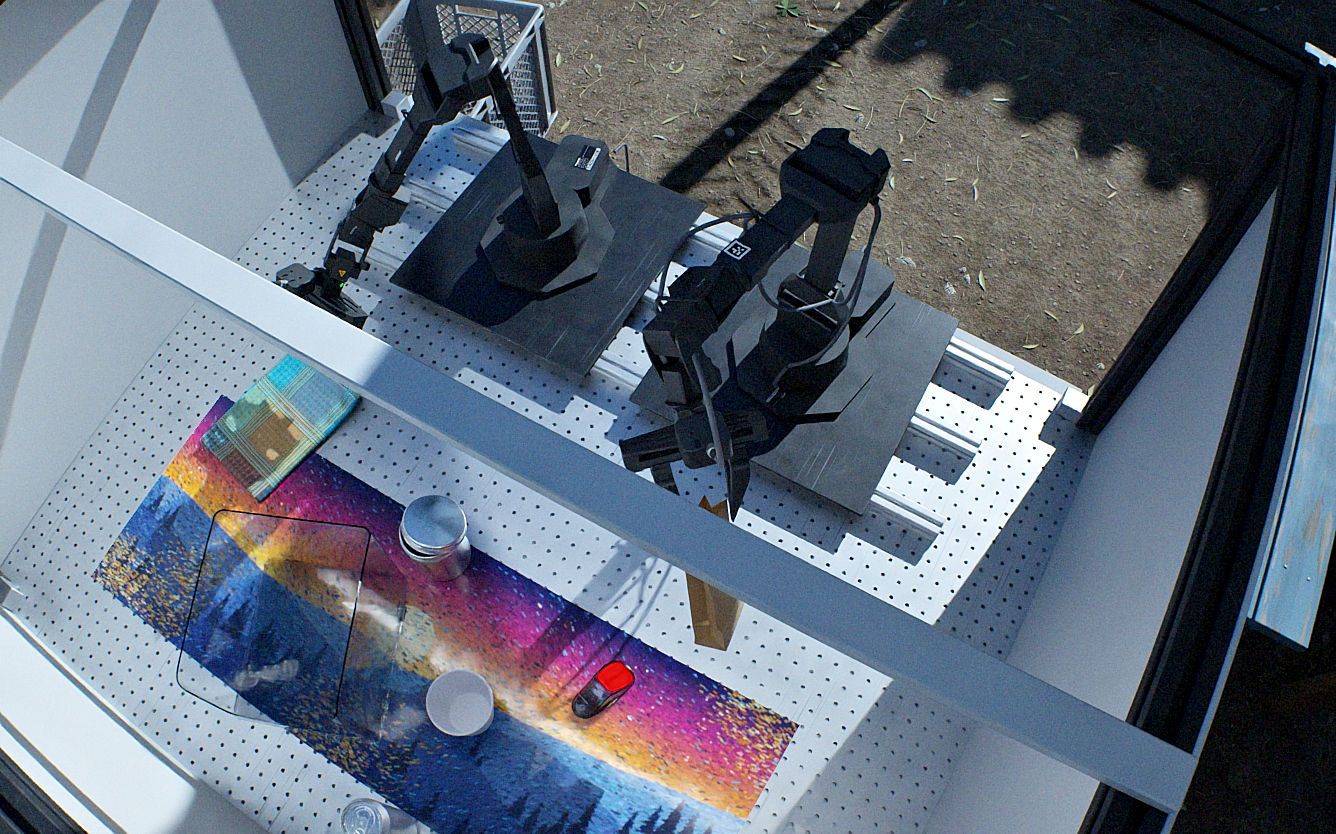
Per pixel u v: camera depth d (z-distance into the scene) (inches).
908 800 51.17
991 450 59.59
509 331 61.80
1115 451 51.54
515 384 61.83
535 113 104.03
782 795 51.09
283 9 58.51
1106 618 36.78
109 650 54.34
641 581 56.36
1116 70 113.46
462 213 65.92
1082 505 54.07
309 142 68.21
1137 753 21.04
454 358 62.69
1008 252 100.61
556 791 51.26
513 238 61.64
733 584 23.06
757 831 50.27
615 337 63.34
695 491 58.67
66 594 55.84
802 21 115.95
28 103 43.90
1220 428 32.73
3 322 49.28
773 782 51.40
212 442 59.64
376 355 25.79
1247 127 110.06
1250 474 25.11
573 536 57.54
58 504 58.52
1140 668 29.31
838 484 57.20
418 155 70.20
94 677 53.57
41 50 42.90
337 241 66.96
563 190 62.51
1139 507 40.11
